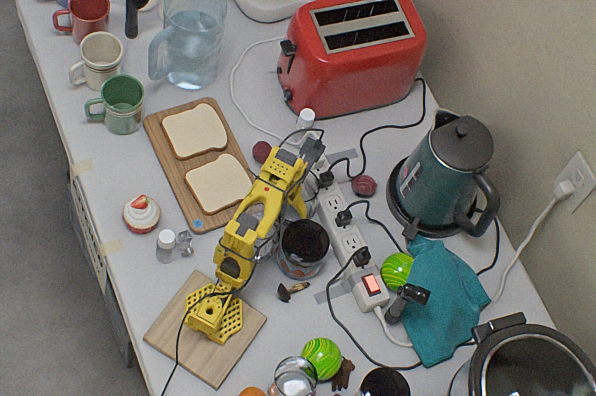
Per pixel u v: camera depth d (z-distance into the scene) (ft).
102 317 8.171
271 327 5.782
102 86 5.994
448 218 6.091
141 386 7.955
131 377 7.976
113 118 6.045
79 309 8.171
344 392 5.669
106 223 5.921
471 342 5.924
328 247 5.772
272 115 6.470
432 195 5.916
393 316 5.804
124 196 6.024
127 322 5.717
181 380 5.548
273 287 5.902
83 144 6.145
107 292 7.643
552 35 5.595
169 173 6.081
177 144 6.136
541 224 6.260
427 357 5.783
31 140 8.829
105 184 6.041
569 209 5.883
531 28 5.768
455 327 5.817
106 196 6.004
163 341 5.576
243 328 5.689
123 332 7.479
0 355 7.888
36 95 9.053
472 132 5.765
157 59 6.530
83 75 6.318
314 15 6.115
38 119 8.940
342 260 5.971
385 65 6.158
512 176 6.430
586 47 5.336
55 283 8.242
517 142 6.258
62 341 8.022
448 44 6.738
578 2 5.294
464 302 5.842
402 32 6.268
